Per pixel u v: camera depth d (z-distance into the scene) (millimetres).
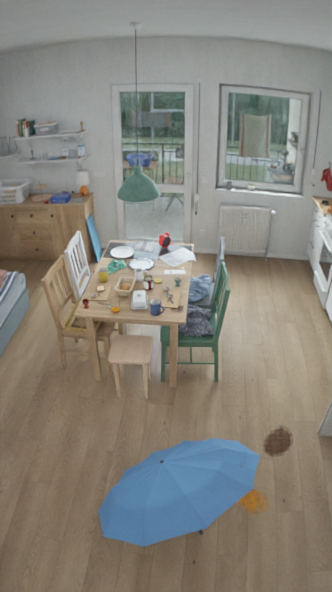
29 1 1050
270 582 1851
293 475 2514
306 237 4882
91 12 1554
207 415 3011
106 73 3962
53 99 4177
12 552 1983
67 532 2159
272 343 3705
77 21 1858
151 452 2725
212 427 2912
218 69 3825
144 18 1944
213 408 3069
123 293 2994
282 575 1883
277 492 2409
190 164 4507
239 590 1825
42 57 3862
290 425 2894
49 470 2557
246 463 2024
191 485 1863
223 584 1869
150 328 3902
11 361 3479
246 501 2367
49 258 5009
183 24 2307
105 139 4440
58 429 2872
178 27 2540
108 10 1536
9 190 4630
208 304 3446
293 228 4836
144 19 1997
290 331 3849
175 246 3687
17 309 3774
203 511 1717
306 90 3819
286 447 2723
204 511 1717
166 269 3349
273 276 4706
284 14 1437
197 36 3480
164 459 2169
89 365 3468
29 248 4915
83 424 2924
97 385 3271
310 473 2513
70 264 3341
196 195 4659
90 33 2767
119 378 3343
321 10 1154
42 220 4668
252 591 1812
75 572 1921
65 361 3398
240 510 2312
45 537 2111
